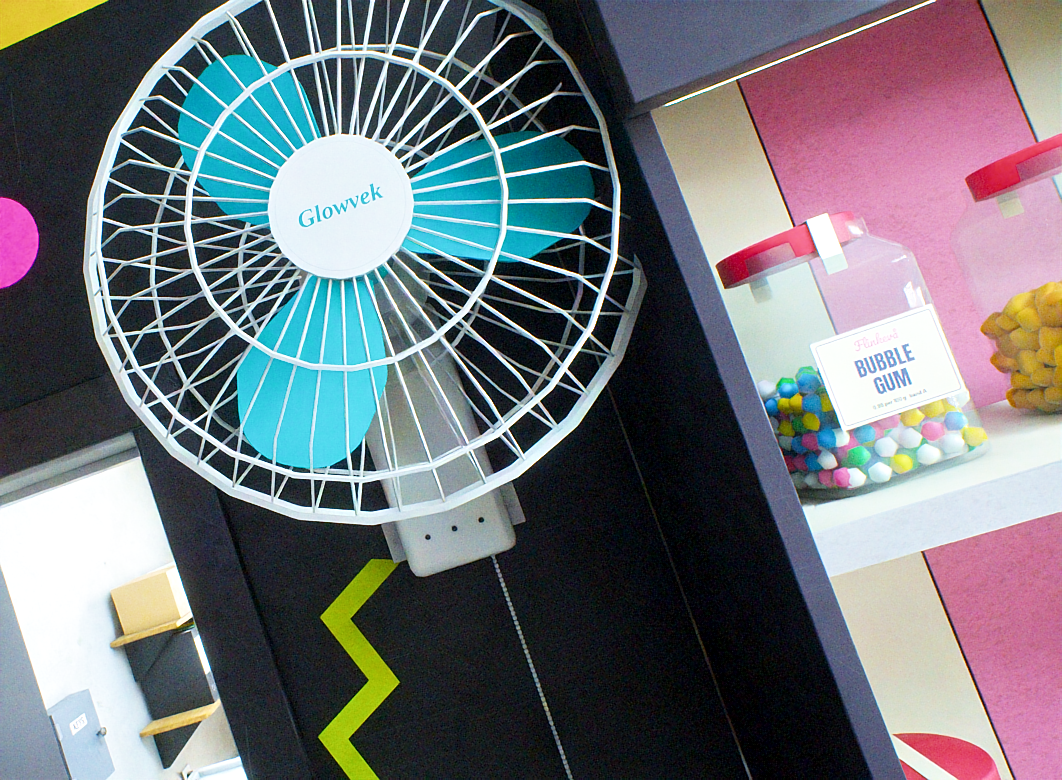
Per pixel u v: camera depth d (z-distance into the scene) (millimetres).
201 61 747
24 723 1922
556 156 500
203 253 744
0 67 781
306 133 513
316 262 446
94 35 765
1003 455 454
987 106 626
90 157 764
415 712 706
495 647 696
